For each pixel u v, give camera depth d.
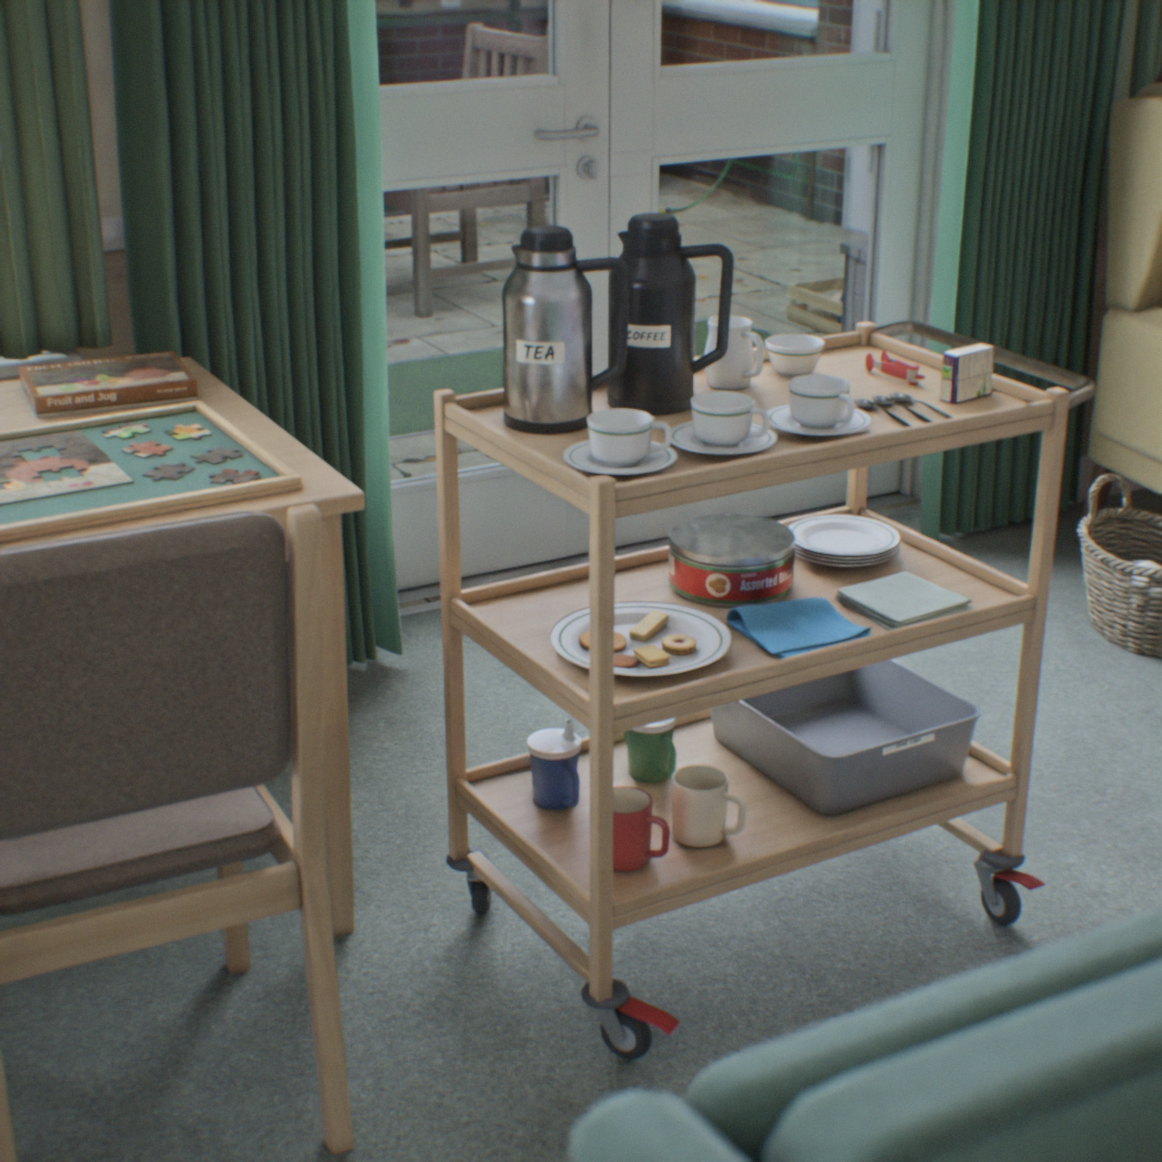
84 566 2.016
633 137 4.121
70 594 2.021
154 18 3.192
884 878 3.090
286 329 3.500
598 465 2.431
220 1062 2.634
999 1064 0.907
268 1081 2.595
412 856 3.157
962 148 4.119
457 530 2.723
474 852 2.932
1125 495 4.082
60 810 2.143
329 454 3.632
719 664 2.586
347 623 3.770
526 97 3.967
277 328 3.490
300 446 2.842
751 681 2.528
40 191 3.228
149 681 2.116
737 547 2.777
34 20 3.130
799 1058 0.958
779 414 2.602
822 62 4.286
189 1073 2.611
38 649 2.035
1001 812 3.293
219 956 2.880
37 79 3.150
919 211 4.563
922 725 3.000
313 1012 2.409
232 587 2.107
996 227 4.232
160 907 2.275
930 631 2.672
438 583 4.270
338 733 2.800
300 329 3.513
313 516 2.109
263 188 3.395
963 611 2.707
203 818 2.347
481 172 3.976
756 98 4.238
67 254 3.297
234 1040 2.682
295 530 2.107
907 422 2.618
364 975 2.833
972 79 4.062
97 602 2.040
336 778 2.827
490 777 2.913
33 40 3.126
